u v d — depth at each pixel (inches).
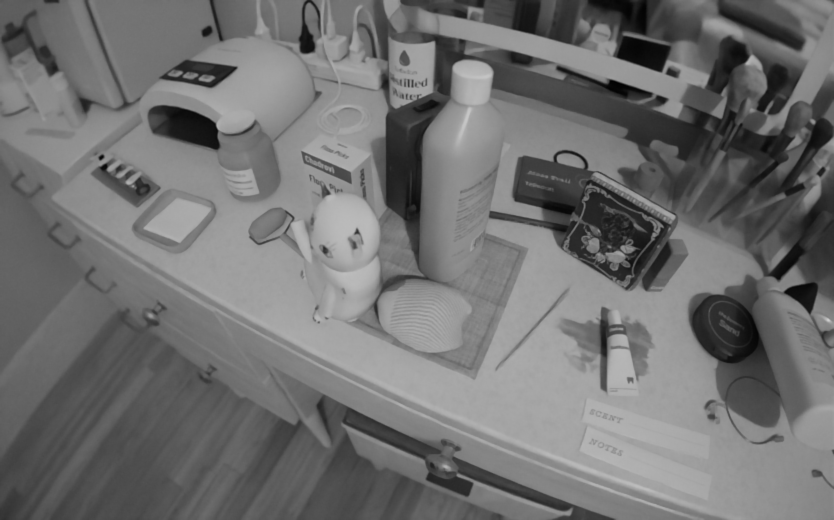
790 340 11.10
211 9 26.49
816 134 13.23
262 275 16.01
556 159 20.46
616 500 12.43
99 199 18.75
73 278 41.24
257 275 16.00
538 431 12.38
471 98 10.66
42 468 34.51
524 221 17.63
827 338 13.00
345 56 24.98
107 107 24.50
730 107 14.75
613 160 20.87
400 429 16.32
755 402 12.52
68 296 40.99
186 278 15.83
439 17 20.38
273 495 35.92
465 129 11.06
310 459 38.35
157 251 16.67
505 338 14.47
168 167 20.19
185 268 16.14
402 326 12.98
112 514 32.88
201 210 17.94
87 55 20.13
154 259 16.40
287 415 27.02
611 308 15.22
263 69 20.38
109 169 18.45
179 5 23.94
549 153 21.01
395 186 16.77
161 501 34.45
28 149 21.95
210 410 40.92
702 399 12.77
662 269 14.53
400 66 19.83
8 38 22.00
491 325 14.75
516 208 18.45
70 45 20.29
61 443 36.69
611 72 18.45
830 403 8.64
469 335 14.50
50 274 38.15
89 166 20.48
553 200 18.02
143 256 16.54
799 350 10.59
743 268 16.45
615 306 15.27
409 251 16.80
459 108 11.02
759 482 10.68
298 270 16.19
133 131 22.45
